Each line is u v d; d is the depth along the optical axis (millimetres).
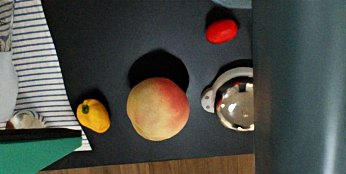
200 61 559
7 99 527
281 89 84
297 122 81
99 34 541
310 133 81
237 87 532
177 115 513
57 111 590
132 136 611
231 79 544
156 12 529
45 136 129
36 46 546
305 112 80
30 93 578
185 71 565
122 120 599
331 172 83
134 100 521
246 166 1777
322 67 75
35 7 524
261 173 112
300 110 80
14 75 532
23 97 580
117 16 531
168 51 552
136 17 532
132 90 538
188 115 540
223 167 1778
